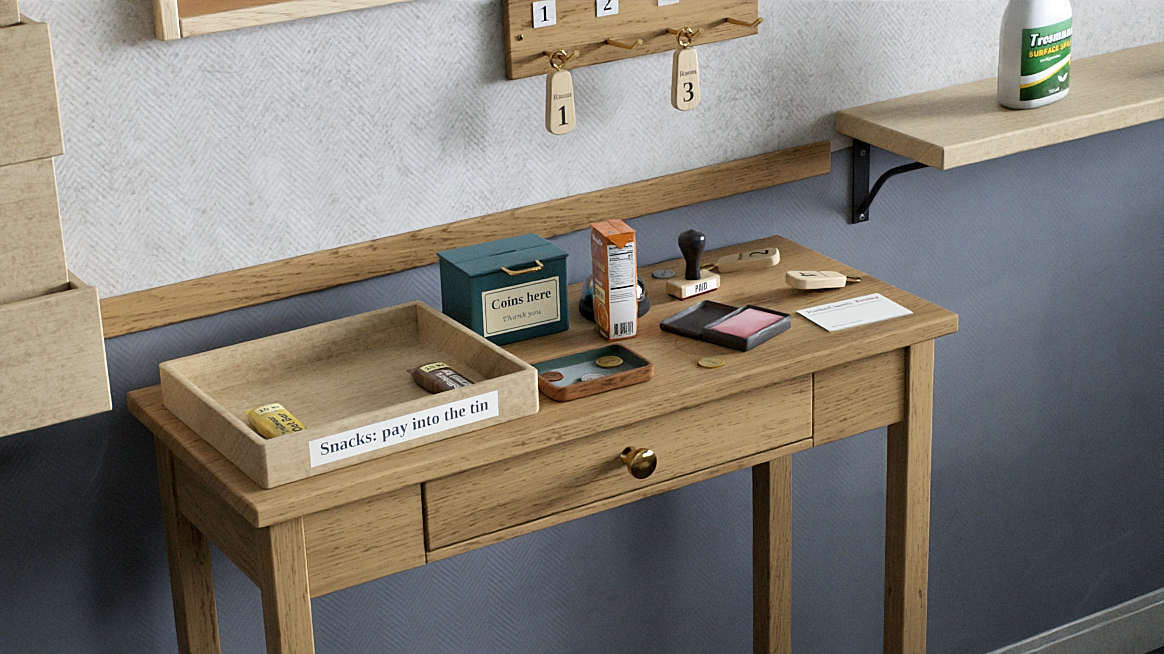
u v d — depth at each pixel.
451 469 2.069
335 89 2.282
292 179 2.287
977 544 3.000
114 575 2.317
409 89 2.328
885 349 2.316
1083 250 2.937
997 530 3.013
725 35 2.505
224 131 2.231
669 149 2.529
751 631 2.826
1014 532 3.032
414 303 2.312
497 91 2.385
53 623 2.296
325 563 2.054
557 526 2.609
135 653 2.359
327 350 2.270
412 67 2.322
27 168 2.007
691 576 2.744
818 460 2.798
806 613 2.868
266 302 2.314
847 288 2.440
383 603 2.510
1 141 1.986
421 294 2.412
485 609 2.589
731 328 2.300
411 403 2.064
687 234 2.411
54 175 2.022
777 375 2.247
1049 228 2.891
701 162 2.559
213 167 2.236
